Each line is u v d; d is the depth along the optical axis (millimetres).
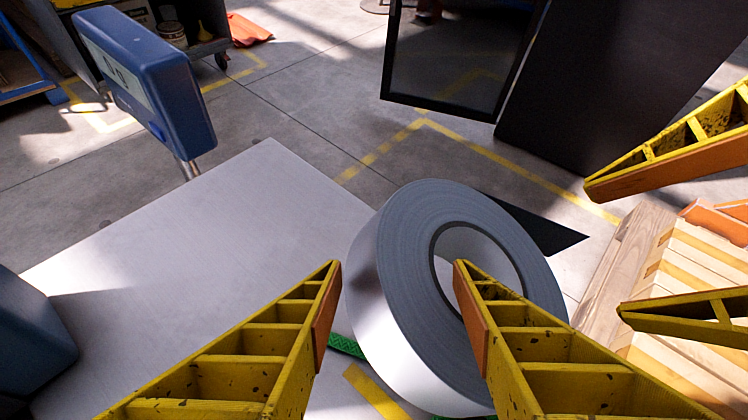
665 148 124
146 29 460
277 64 2103
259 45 2250
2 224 1253
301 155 1580
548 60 1372
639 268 1103
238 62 2094
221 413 64
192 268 289
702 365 809
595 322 976
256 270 291
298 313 105
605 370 70
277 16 2560
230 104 1808
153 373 236
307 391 87
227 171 365
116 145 1558
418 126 1771
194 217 324
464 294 112
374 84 2013
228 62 2087
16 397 212
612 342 925
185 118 470
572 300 1177
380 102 1895
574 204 1471
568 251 1309
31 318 205
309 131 1697
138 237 306
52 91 1679
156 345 248
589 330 960
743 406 751
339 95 1918
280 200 343
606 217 1432
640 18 1133
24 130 1590
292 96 1887
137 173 1453
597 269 1242
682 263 990
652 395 66
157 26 1726
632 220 1251
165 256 295
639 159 127
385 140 1683
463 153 1651
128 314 261
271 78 1996
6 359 194
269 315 102
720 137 107
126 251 296
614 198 133
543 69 1403
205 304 270
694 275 965
